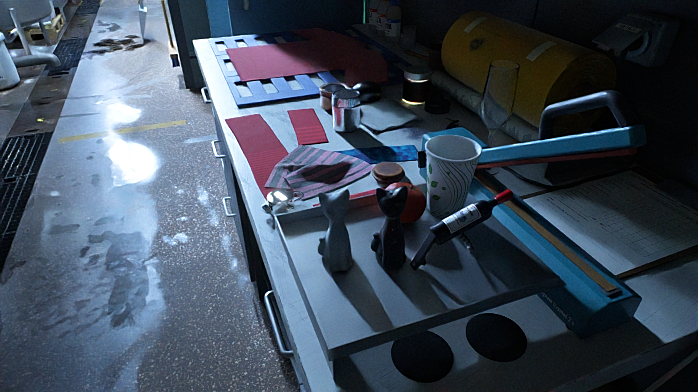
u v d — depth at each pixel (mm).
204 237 2132
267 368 1547
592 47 997
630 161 916
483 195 740
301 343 573
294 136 1054
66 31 5265
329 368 541
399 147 1005
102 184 2520
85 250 2058
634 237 740
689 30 803
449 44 1135
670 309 617
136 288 1860
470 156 667
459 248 627
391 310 535
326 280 576
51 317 1735
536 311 615
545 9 1100
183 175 2596
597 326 563
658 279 665
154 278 1908
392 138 1044
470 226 572
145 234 2152
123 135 3023
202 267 1963
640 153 940
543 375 534
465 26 1104
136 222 2230
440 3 1517
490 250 623
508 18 1226
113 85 3800
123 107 3413
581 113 874
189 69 3653
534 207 810
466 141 666
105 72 4072
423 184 731
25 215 2281
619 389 1123
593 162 925
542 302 628
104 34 5148
